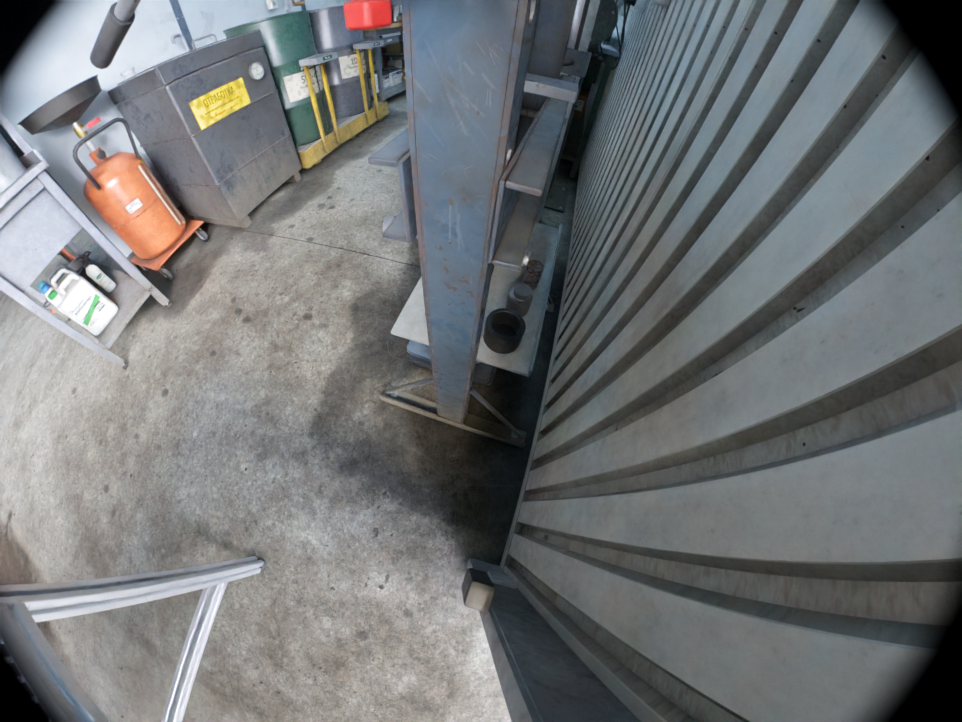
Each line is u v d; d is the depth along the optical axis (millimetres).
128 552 628
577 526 418
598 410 506
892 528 55
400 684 595
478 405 1031
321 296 1216
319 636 639
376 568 759
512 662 221
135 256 1153
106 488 712
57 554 523
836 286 123
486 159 220
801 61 117
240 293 1207
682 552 194
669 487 249
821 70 99
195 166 1029
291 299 1201
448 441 964
